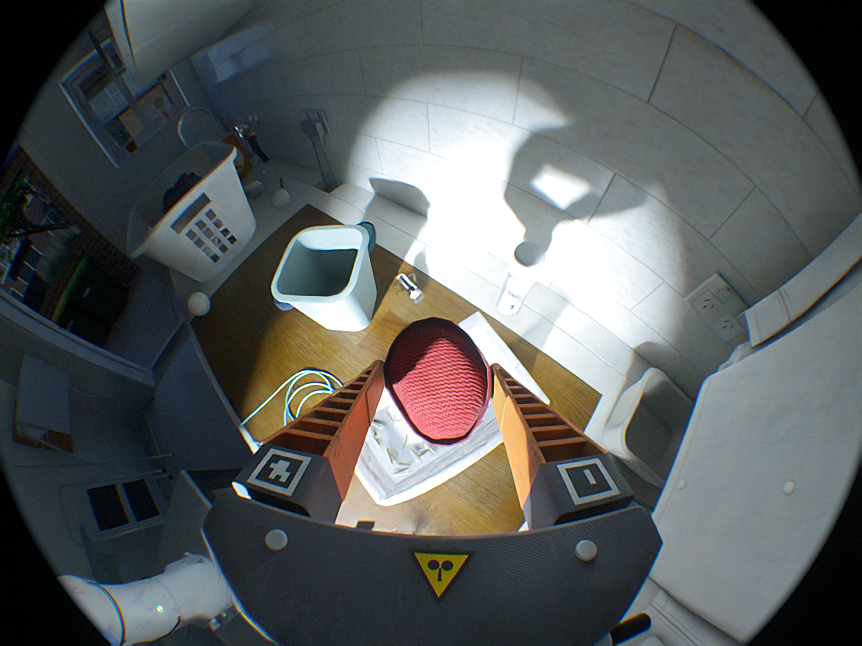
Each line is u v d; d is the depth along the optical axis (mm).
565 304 462
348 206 609
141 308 1703
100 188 460
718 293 197
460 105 287
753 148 71
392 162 484
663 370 380
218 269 538
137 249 288
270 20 233
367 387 132
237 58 379
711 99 77
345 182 661
